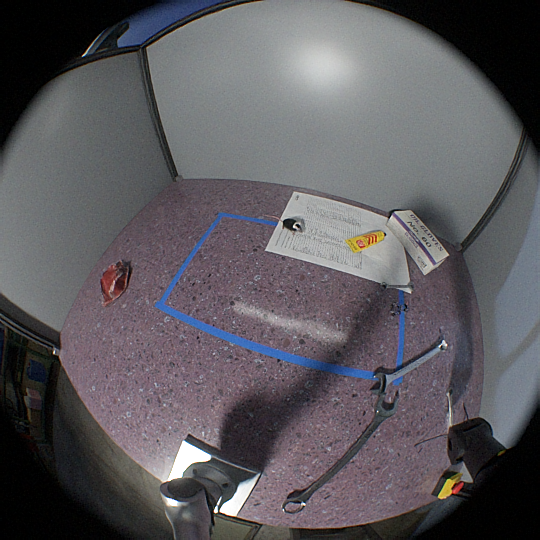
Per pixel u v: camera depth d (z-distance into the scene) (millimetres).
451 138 183
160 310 356
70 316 332
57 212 227
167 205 596
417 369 257
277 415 244
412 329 308
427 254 357
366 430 205
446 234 452
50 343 225
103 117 210
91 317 338
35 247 168
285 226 466
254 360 301
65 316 322
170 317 348
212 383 276
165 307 360
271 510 114
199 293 379
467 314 299
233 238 467
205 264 422
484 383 156
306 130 409
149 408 234
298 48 159
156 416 227
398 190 446
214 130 478
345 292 370
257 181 645
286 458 194
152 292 383
